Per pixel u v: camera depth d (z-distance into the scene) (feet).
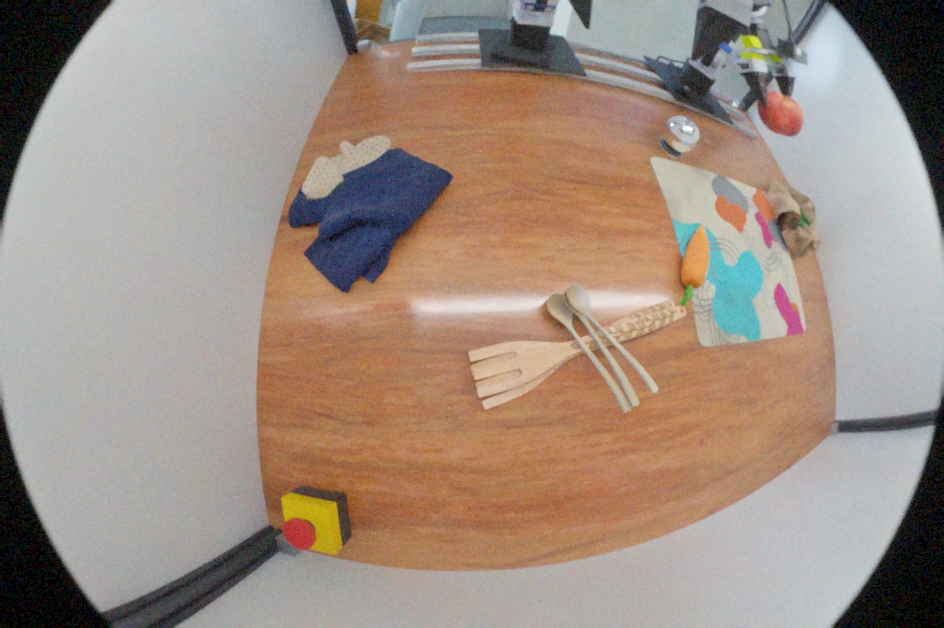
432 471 1.014
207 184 0.721
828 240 1.091
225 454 0.792
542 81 1.507
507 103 1.437
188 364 0.683
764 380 1.064
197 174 0.655
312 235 1.236
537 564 0.910
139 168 0.381
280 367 1.098
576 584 0.738
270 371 1.093
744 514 0.770
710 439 1.012
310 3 0.887
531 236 1.227
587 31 3.129
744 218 1.288
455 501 0.986
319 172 1.282
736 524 0.730
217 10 0.337
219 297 0.865
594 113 1.437
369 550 0.922
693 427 1.031
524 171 1.309
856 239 0.742
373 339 1.128
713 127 1.506
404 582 0.804
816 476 0.631
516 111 1.419
